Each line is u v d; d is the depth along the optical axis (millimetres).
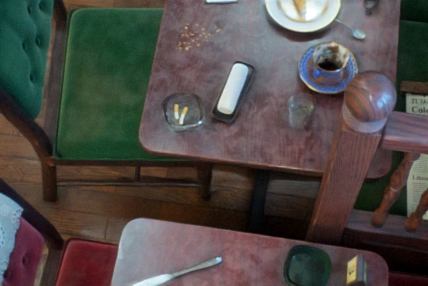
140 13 2369
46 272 2105
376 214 1819
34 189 2572
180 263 1807
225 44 2046
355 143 1451
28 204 1910
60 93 2319
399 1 2099
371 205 2102
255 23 2072
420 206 1732
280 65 2020
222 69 2016
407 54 2284
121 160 2233
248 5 2095
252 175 2590
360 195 2147
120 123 2213
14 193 1845
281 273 1796
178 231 1838
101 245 2088
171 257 1813
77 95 2251
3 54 1939
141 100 2243
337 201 1709
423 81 2250
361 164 1526
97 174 2593
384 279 1790
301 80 2002
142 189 2571
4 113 2006
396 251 2003
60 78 2348
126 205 2549
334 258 1810
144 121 1956
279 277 1793
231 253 1816
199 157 1920
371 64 2020
